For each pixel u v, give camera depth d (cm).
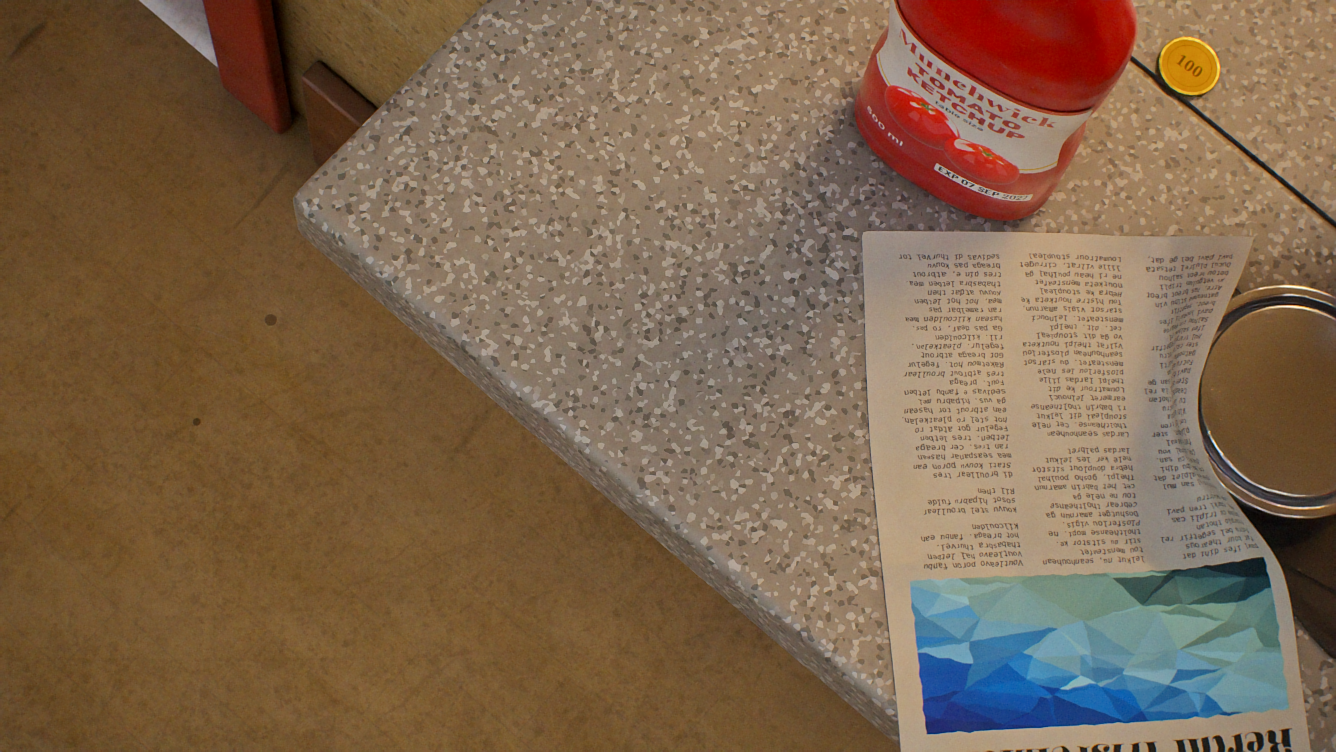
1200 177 97.3
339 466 185.5
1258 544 91.6
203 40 194.1
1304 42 99.2
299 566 183.1
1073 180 96.9
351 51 170.9
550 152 95.9
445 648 182.1
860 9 98.4
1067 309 95.2
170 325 187.7
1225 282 93.0
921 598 91.8
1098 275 95.7
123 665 180.3
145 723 179.2
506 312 94.0
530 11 97.5
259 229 190.3
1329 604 92.6
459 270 94.4
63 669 179.9
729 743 181.4
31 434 184.7
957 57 85.2
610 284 94.6
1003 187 92.4
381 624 182.3
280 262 189.6
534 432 95.8
